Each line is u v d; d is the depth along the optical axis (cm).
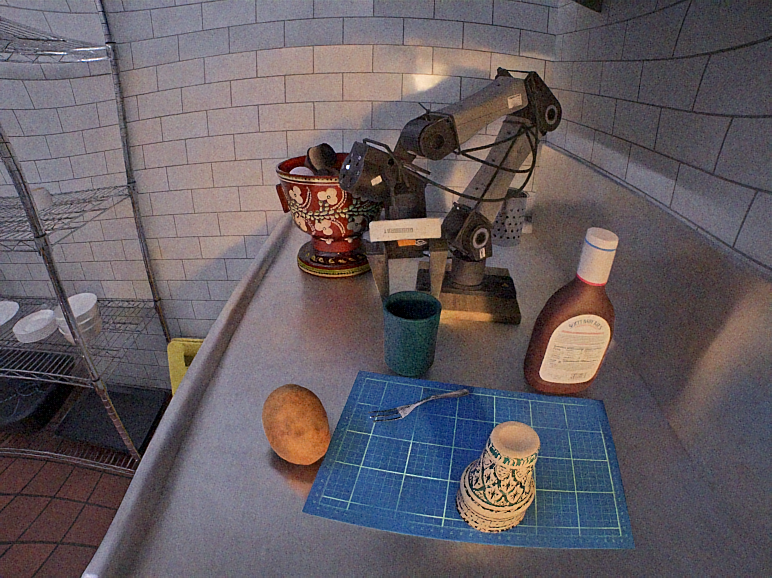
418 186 58.9
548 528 36.4
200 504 38.3
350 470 43.7
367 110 98.3
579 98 79.0
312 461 42.8
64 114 93.4
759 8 35.8
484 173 68.6
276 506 39.3
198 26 84.3
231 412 50.9
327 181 70.2
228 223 114.0
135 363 142.6
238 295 71.7
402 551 35.3
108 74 88.7
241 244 117.5
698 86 42.6
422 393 55.0
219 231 115.3
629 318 61.6
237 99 95.7
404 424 50.0
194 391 50.9
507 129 67.2
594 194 73.3
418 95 96.2
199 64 89.8
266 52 89.5
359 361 61.1
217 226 114.4
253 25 85.4
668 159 51.0
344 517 38.4
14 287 124.6
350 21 86.0
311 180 70.4
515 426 35.4
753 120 35.6
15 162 59.3
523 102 61.1
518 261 93.1
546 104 62.6
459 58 90.8
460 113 56.6
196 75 91.4
